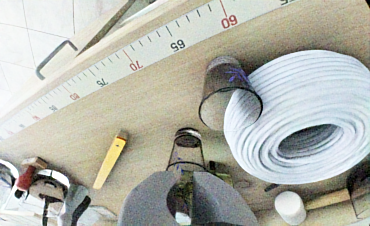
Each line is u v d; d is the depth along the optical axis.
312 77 0.143
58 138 0.315
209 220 0.115
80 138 0.308
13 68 1.278
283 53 0.174
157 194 0.109
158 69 0.200
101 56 0.194
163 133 0.279
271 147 0.195
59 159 0.373
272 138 0.178
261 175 0.234
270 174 0.226
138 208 0.095
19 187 0.339
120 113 0.255
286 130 0.167
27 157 0.386
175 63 0.193
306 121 0.157
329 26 0.149
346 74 0.136
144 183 0.126
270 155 0.205
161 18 0.162
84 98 0.240
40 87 0.236
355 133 0.167
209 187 0.120
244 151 0.199
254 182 0.370
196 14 0.156
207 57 0.185
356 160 0.194
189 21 0.161
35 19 1.006
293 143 0.231
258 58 0.181
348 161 0.200
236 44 0.173
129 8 0.646
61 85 0.226
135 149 0.317
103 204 0.562
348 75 0.133
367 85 0.128
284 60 0.166
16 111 0.273
